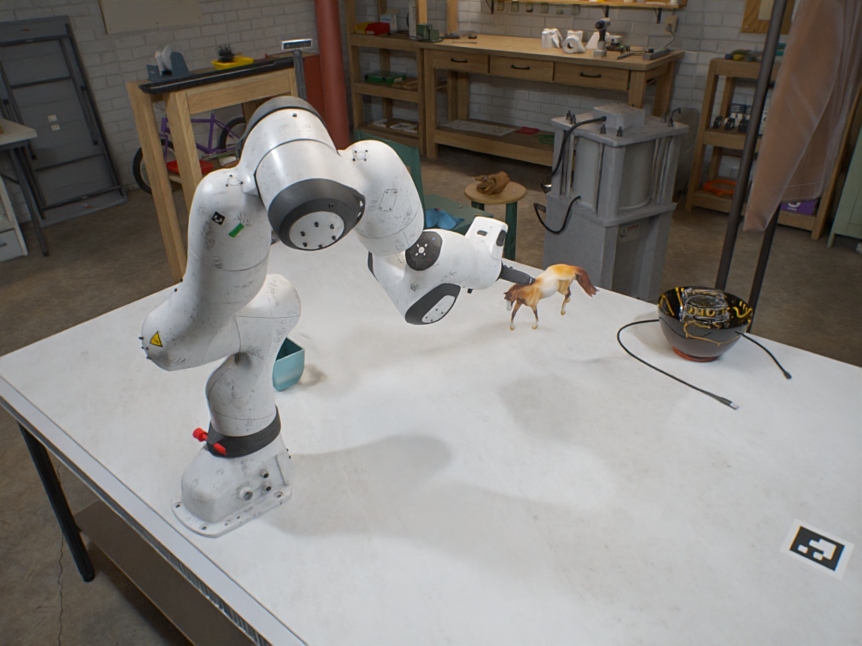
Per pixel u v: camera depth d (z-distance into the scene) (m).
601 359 1.559
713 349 1.478
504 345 1.623
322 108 5.634
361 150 0.897
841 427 1.328
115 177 4.730
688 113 4.330
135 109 2.490
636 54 4.300
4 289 3.685
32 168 4.303
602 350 1.591
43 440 1.420
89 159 4.581
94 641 1.828
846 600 0.996
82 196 4.559
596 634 0.960
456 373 1.528
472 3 5.269
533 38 5.053
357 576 1.059
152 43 4.833
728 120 4.051
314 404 1.445
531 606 1.003
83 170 4.574
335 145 2.753
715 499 1.175
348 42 5.630
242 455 1.148
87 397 1.492
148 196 4.924
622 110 2.998
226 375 1.121
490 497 1.195
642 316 1.721
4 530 2.182
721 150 4.436
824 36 1.534
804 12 1.520
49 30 4.274
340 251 2.124
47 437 1.382
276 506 1.192
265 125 0.862
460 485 1.223
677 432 1.330
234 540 1.129
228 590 1.047
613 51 4.416
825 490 1.185
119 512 1.242
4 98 4.159
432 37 4.984
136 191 5.028
